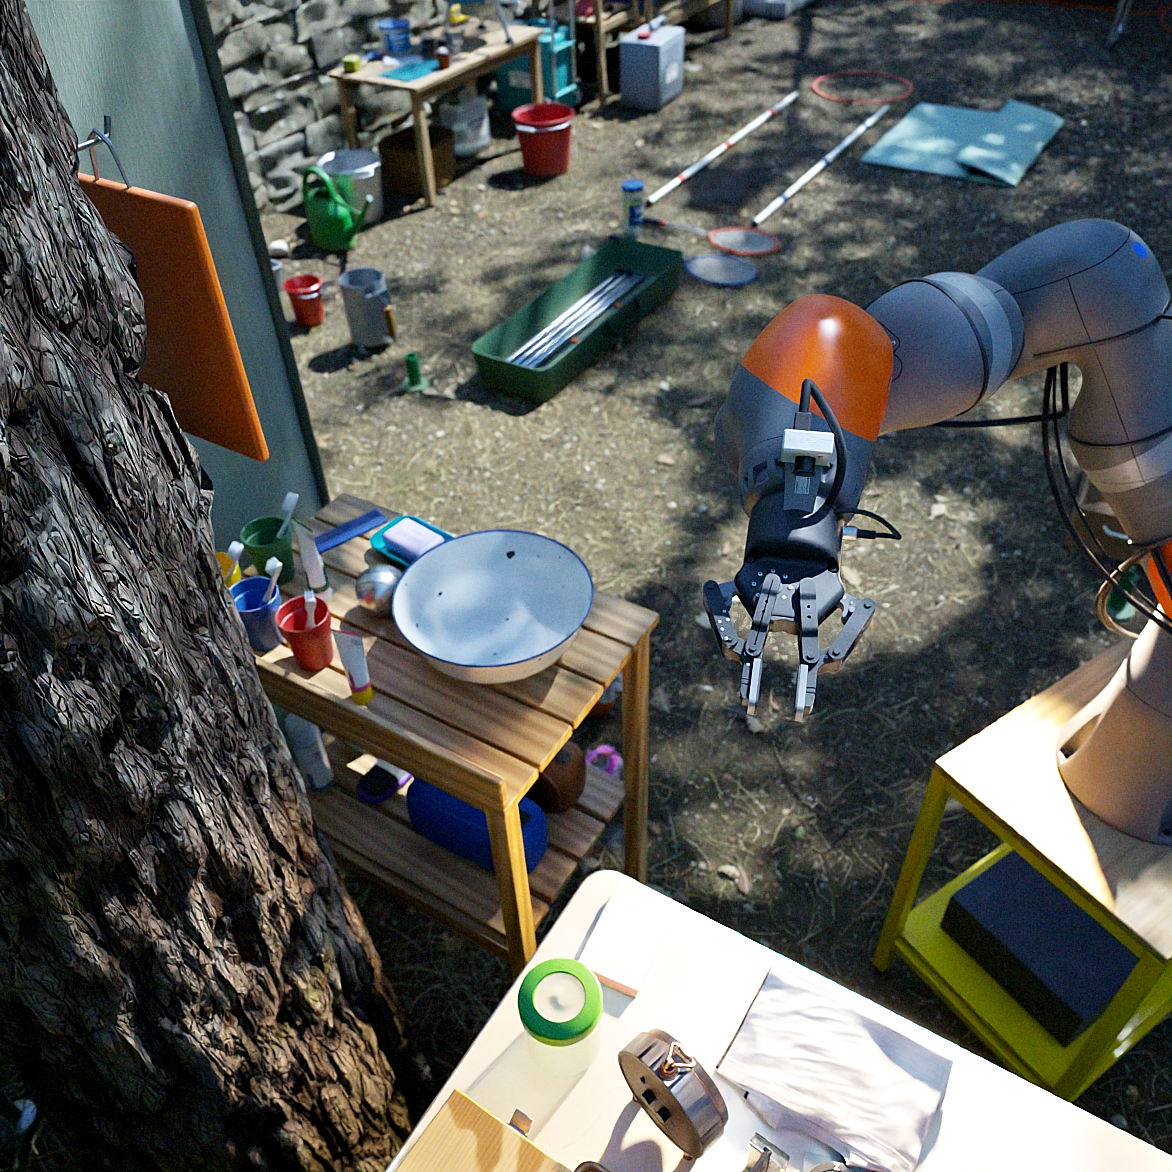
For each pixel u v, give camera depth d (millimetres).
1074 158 4688
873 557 2710
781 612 778
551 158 4687
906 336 944
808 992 1085
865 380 838
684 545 2770
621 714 2339
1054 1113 1000
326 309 3867
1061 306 1039
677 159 4878
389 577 1394
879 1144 973
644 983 1112
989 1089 1019
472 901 1527
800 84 5623
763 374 853
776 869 2031
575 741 2287
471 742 1264
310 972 1141
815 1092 1010
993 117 5096
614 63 6033
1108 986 1572
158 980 931
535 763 1238
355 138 4553
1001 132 4805
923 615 2542
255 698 1000
